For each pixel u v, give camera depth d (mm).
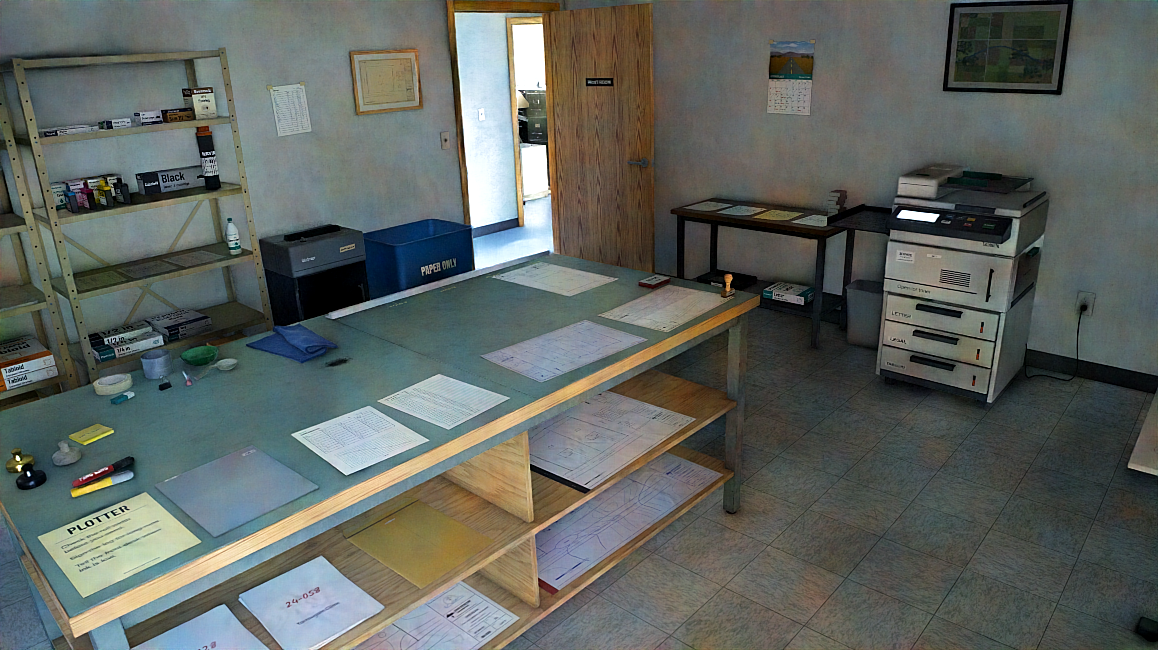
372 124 4811
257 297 4483
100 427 1875
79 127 3293
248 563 1491
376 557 2007
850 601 2496
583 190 5969
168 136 3929
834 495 3097
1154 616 2331
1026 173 3975
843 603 2489
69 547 1404
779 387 4102
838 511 2989
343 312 2661
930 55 4141
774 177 5008
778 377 4225
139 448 1779
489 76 7435
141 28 3720
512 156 7870
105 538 1430
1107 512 2880
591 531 2596
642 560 2753
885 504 3019
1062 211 3906
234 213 4278
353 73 4620
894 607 2456
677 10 5151
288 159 4449
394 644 2113
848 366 4331
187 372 2221
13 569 2776
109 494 1585
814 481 3205
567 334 2408
